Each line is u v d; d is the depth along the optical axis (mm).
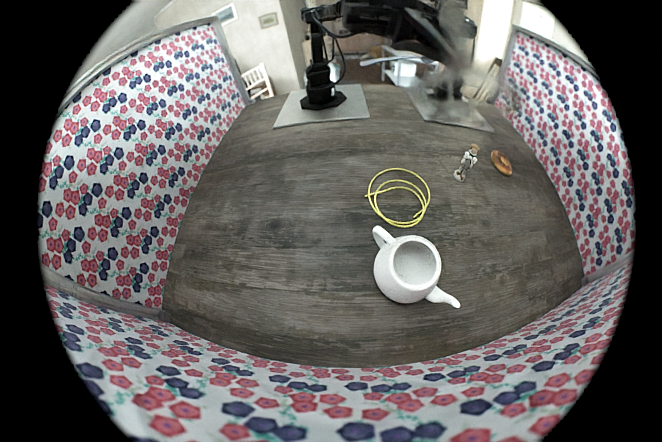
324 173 488
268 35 1398
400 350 274
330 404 135
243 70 1812
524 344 145
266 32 1350
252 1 870
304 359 283
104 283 159
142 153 290
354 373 239
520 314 245
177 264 402
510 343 182
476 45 838
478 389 99
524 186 404
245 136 645
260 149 581
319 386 185
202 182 549
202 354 208
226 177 537
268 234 418
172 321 320
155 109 292
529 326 208
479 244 347
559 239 292
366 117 593
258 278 369
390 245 300
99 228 164
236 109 750
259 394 137
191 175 519
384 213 412
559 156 322
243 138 640
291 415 105
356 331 302
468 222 376
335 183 467
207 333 309
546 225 327
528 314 236
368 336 295
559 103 217
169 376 94
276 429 78
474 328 264
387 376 213
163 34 155
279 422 89
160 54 207
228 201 484
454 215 390
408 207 413
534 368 70
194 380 115
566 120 217
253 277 371
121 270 223
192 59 356
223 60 534
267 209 452
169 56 247
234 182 519
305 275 364
